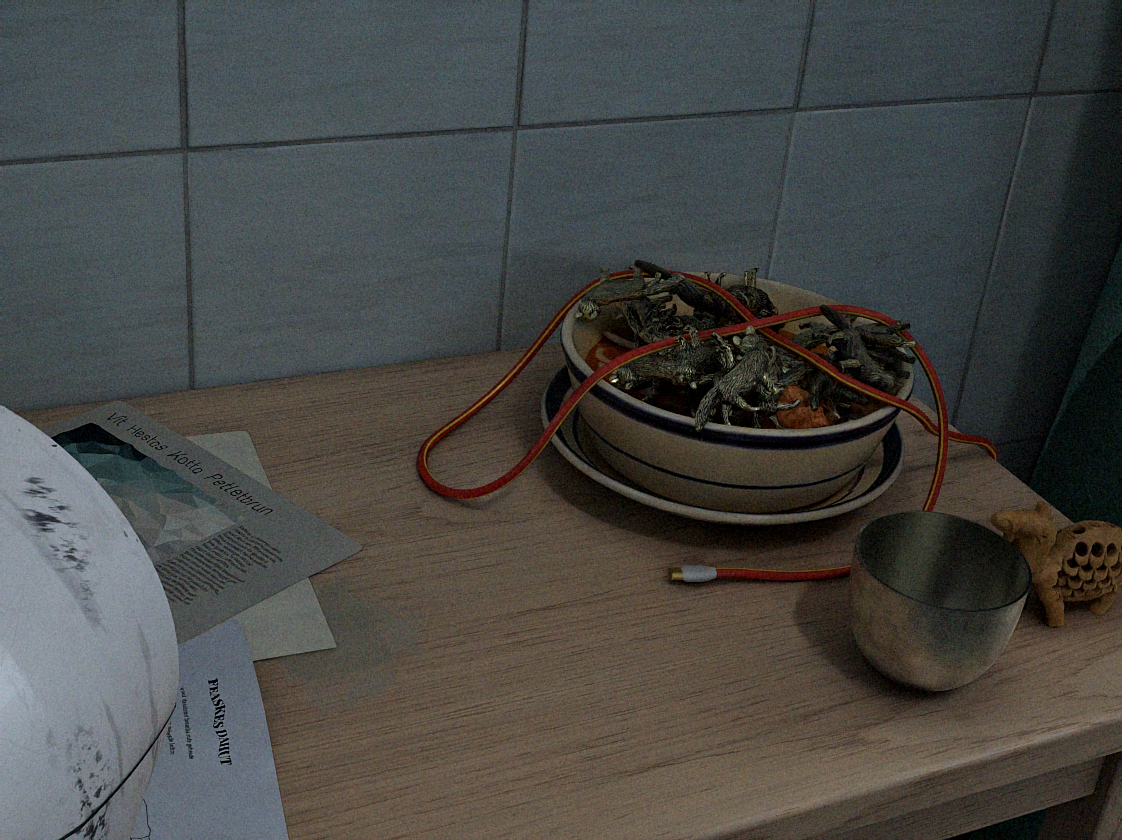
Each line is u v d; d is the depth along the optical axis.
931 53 1.060
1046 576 0.788
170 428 0.899
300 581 0.780
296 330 0.959
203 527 0.813
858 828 0.696
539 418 0.947
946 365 1.215
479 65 0.923
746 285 0.950
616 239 1.026
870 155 1.081
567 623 0.771
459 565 0.806
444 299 0.993
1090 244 1.218
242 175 0.895
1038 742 0.725
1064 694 0.755
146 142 0.861
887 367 0.858
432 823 0.643
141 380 0.931
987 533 0.758
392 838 0.634
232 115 0.874
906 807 0.703
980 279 1.185
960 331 1.203
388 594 0.778
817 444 0.803
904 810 0.704
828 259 1.111
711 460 0.807
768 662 0.757
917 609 0.701
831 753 0.703
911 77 1.063
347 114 0.903
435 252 0.973
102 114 0.843
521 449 0.913
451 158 0.946
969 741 0.719
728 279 0.958
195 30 0.842
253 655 0.726
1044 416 1.294
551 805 0.659
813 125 1.048
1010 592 0.748
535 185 0.980
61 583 0.229
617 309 0.933
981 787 0.721
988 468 0.942
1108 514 1.332
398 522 0.835
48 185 0.850
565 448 0.855
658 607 0.789
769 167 1.050
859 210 1.101
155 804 0.638
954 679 0.723
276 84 0.876
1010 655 0.779
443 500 0.858
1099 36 1.116
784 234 1.083
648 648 0.759
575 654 0.750
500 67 0.930
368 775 0.665
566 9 0.929
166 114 0.858
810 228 1.090
